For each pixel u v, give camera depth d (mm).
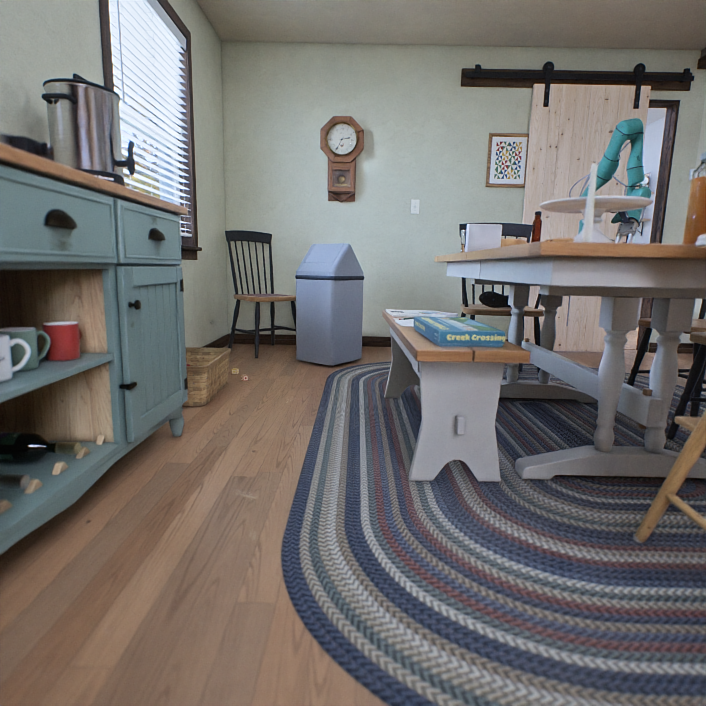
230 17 3370
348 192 3852
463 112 3808
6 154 871
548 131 3748
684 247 1137
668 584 1044
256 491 1445
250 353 3695
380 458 1702
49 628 889
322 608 952
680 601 993
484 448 1510
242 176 3908
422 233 3975
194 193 3166
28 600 961
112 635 876
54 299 1322
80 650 841
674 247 1137
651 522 1174
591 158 3780
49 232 1010
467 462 1517
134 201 1416
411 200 3925
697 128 3814
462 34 3543
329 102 3804
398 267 4026
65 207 1063
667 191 3896
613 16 3251
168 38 2802
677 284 1222
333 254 3217
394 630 896
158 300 1591
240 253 4017
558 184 3817
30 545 1147
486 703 748
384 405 2357
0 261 876
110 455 1325
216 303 3763
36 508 1020
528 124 3820
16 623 900
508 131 3830
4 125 1483
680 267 1214
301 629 900
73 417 1382
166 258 1623
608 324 1479
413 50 3732
